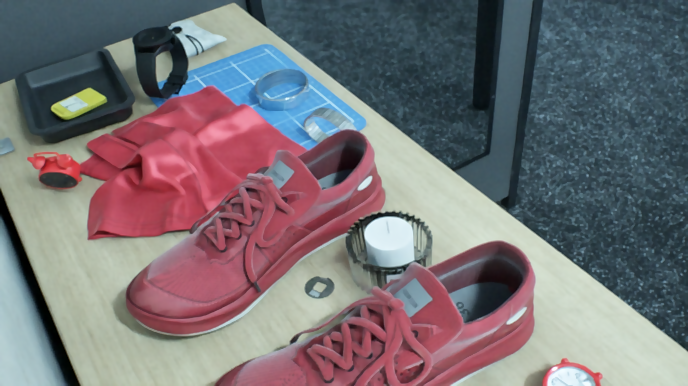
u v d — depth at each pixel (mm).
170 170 651
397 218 541
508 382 481
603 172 2053
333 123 657
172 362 519
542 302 530
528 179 2059
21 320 526
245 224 531
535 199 1992
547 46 2614
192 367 514
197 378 506
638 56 2508
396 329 428
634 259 1790
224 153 700
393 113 1421
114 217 635
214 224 550
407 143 695
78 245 625
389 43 1291
